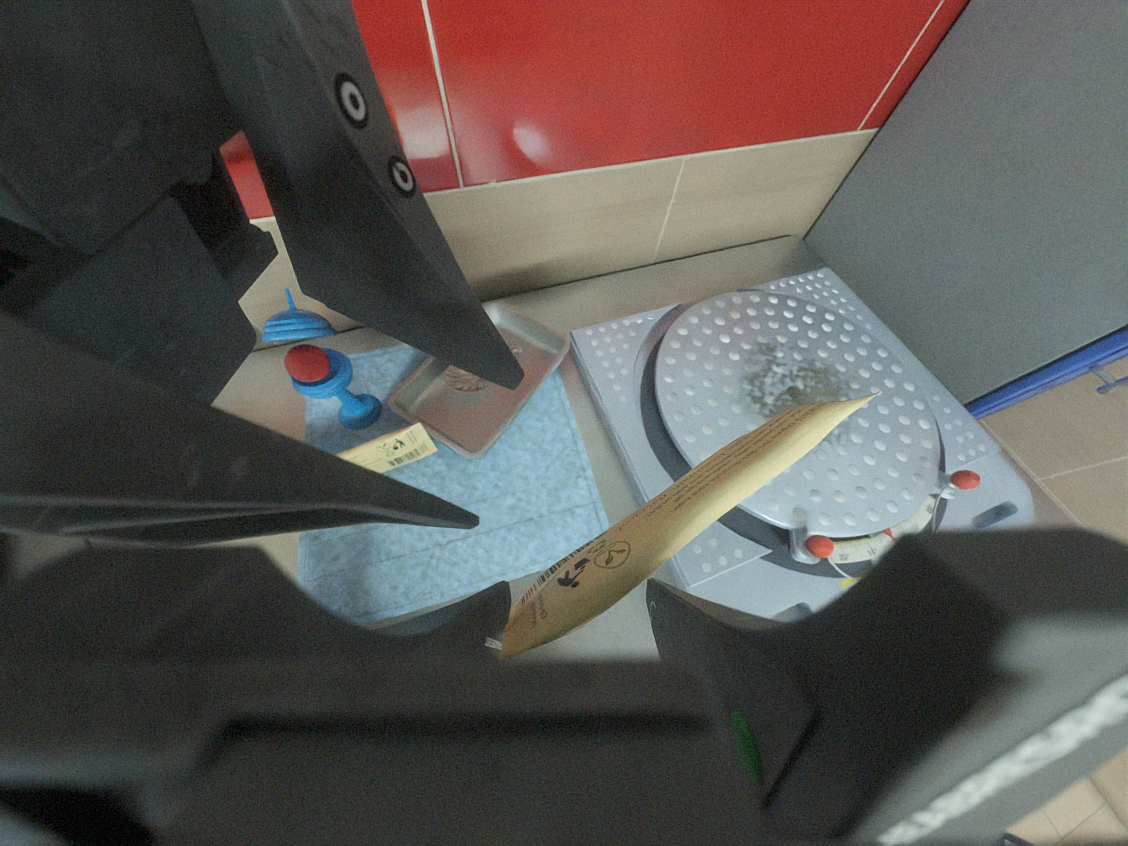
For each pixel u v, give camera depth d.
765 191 0.565
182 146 0.064
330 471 0.067
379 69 0.302
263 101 0.067
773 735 0.054
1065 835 0.971
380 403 0.446
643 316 0.505
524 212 0.456
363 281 0.103
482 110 0.351
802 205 0.621
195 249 0.075
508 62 0.327
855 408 0.128
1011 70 0.404
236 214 0.099
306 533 0.373
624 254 0.576
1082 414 0.853
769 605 0.350
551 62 0.337
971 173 0.458
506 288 0.551
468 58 0.315
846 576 0.366
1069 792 1.014
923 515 0.395
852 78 0.454
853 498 0.378
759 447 0.126
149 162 0.060
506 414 0.446
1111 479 0.839
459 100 0.338
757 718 0.058
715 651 0.074
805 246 0.648
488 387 0.462
